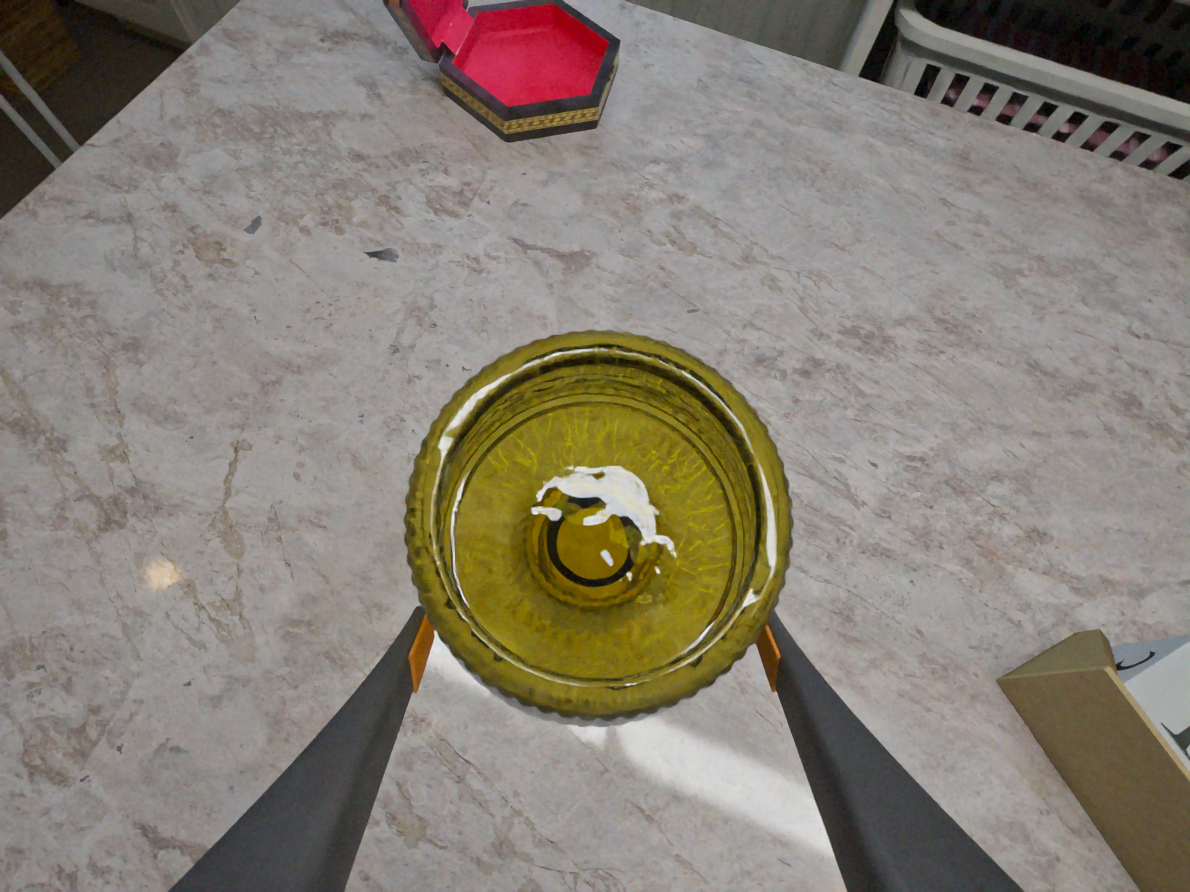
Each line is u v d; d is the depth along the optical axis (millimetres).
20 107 1635
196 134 594
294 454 472
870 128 645
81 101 1655
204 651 414
